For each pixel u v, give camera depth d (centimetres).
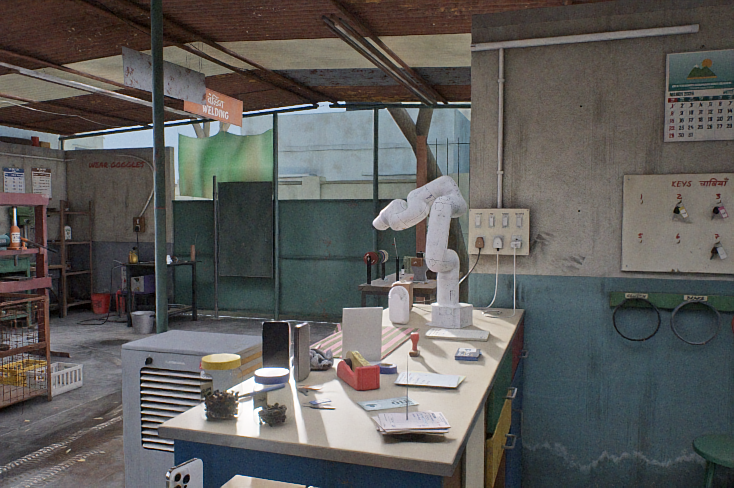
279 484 97.5
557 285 263.9
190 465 101.9
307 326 152.8
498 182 267.6
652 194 248.6
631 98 250.9
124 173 809.3
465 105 661.2
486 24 267.6
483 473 159.5
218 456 117.5
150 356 244.8
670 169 247.7
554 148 261.4
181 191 796.5
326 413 126.1
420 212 227.3
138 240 807.9
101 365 528.5
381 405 131.2
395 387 145.2
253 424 119.5
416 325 226.7
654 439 254.9
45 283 552.3
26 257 704.0
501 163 266.8
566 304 263.2
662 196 247.5
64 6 391.4
